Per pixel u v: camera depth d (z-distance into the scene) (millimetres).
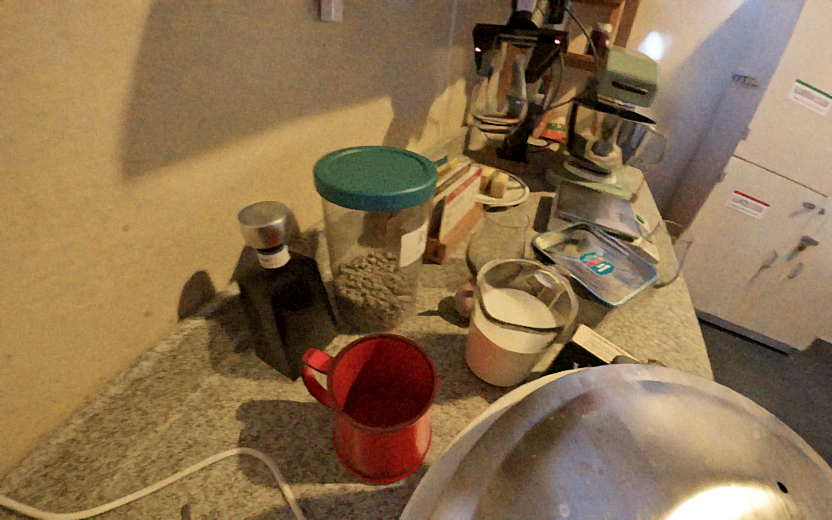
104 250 191
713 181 1312
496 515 88
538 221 629
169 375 252
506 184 676
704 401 121
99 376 208
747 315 1533
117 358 221
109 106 163
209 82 222
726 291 1530
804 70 865
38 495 149
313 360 233
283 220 231
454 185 507
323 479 246
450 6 543
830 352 1589
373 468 231
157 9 163
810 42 800
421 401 276
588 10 1439
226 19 210
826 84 841
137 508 198
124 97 169
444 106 697
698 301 1642
